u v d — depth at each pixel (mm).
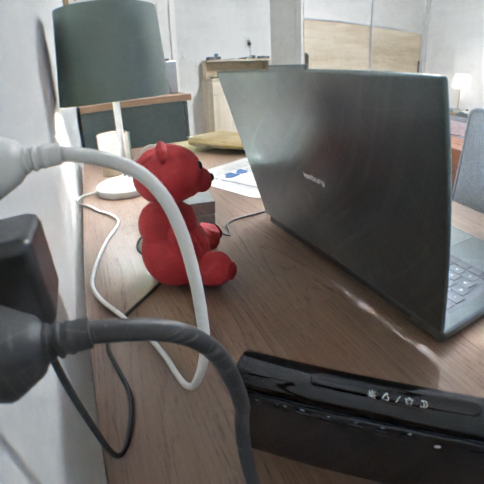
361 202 305
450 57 3694
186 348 318
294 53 3501
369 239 325
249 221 564
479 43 3323
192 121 3942
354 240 351
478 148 857
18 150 99
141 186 349
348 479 202
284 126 351
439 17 3655
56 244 369
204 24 3500
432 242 247
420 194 233
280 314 358
